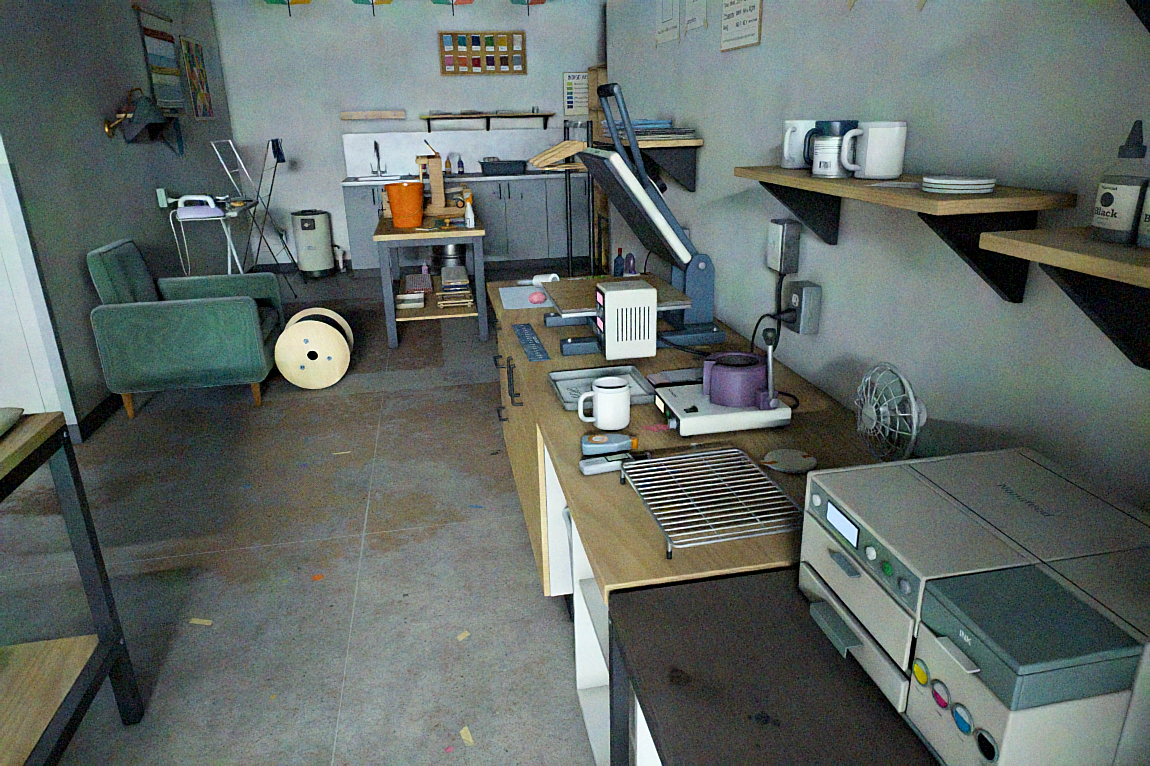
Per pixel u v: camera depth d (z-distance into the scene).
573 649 2.193
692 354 2.162
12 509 3.066
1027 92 1.159
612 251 3.938
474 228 4.987
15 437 1.570
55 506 3.082
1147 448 1.011
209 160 6.282
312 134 7.261
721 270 2.461
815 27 1.754
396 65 7.210
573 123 3.360
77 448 3.627
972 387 1.337
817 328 1.862
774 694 0.905
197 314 3.833
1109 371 1.059
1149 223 0.829
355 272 7.276
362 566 2.622
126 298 3.911
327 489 3.170
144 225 4.733
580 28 7.420
